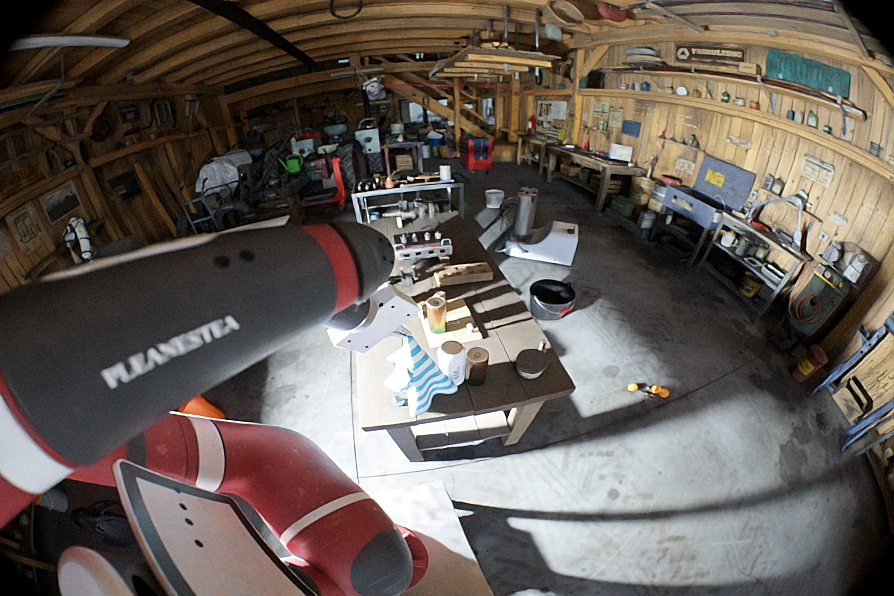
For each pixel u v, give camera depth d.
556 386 0.790
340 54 4.370
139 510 0.081
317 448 0.335
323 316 0.181
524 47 4.387
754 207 1.706
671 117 2.492
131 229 2.243
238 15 1.104
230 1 0.837
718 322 1.966
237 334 0.115
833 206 0.999
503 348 0.915
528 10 2.278
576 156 3.879
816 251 1.336
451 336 0.959
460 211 2.507
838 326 1.119
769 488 0.781
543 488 1.150
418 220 1.737
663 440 1.258
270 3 1.270
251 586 0.095
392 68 4.948
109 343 0.059
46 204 1.053
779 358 1.545
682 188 2.606
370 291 0.234
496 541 0.945
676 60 1.814
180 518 0.111
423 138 7.565
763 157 1.572
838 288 0.960
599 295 2.308
